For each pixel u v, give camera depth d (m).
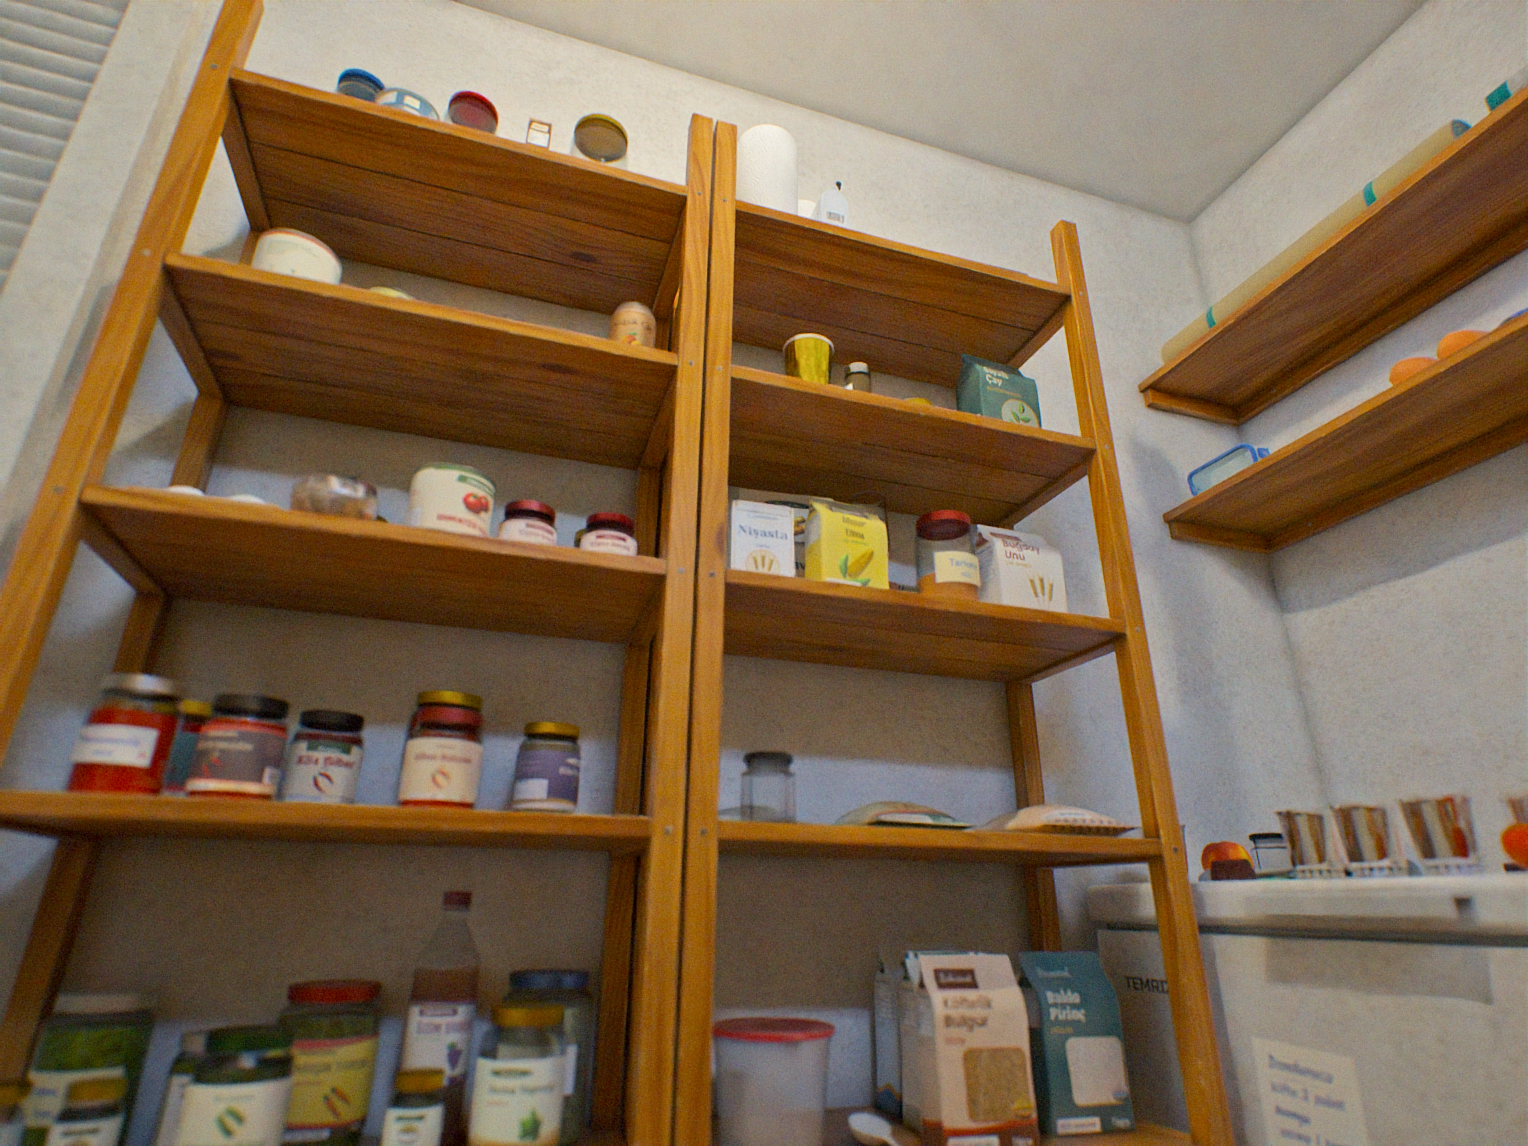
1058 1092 1.011
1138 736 1.136
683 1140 0.788
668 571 0.992
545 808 1.006
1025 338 1.512
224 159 1.349
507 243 1.309
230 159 1.158
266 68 1.436
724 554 1.023
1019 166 1.967
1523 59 1.424
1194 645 1.627
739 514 1.153
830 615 1.125
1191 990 1.010
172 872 0.995
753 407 1.195
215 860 1.012
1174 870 1.063
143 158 0.975
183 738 0.952
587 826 0.864
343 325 1.035
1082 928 1.338
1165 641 1.607
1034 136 1.890
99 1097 0.748
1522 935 0.774
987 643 1.235
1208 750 1.545
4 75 0.948
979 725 1.412
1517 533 1.344
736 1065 1.110
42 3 0.995
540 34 1.663
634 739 1.184
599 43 1.698
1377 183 1.397
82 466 0.834
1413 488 1.493
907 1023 1.060
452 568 0.982
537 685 1.206
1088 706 1.496
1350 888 0.919
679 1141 0.787
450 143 1.138
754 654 1.303
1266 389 1.815
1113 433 1.768
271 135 1.129
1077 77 1.755
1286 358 1.719
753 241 1.299
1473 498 1.412
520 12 1.641
